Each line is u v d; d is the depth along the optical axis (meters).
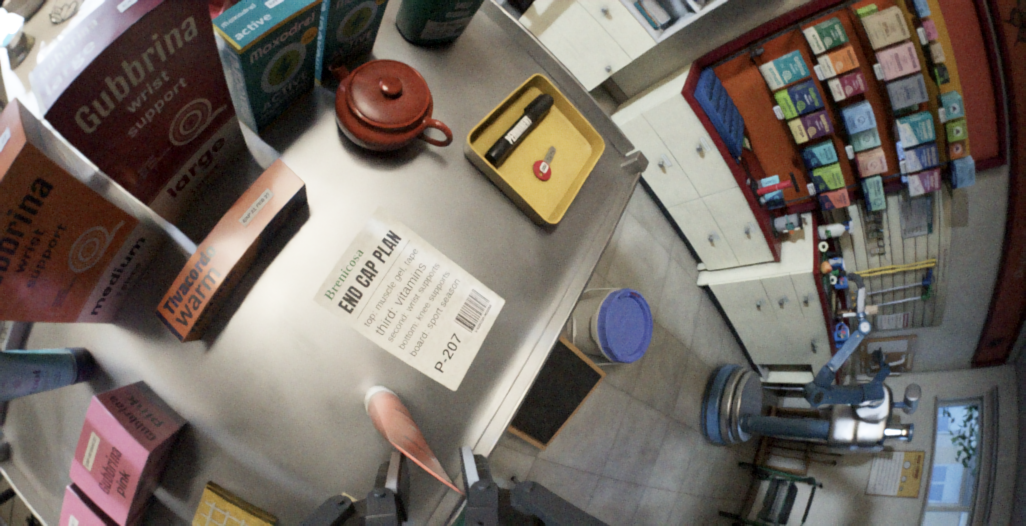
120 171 0.096
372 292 0.273
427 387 0.288
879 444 1.030
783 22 0.958
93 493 0.067
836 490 1.823
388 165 0.292
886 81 0.766
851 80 0.821
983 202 0.621
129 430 0.102
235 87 0.170
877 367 1.980
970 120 0.488
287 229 0.241
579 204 0.407
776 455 2.493
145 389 0.150
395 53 0.304
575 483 1.438
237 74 0.153
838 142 1.220
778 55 1.123
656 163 1.682
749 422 1.814
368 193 0.281
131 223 0.126
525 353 0.344
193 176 0.174
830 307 1.603
